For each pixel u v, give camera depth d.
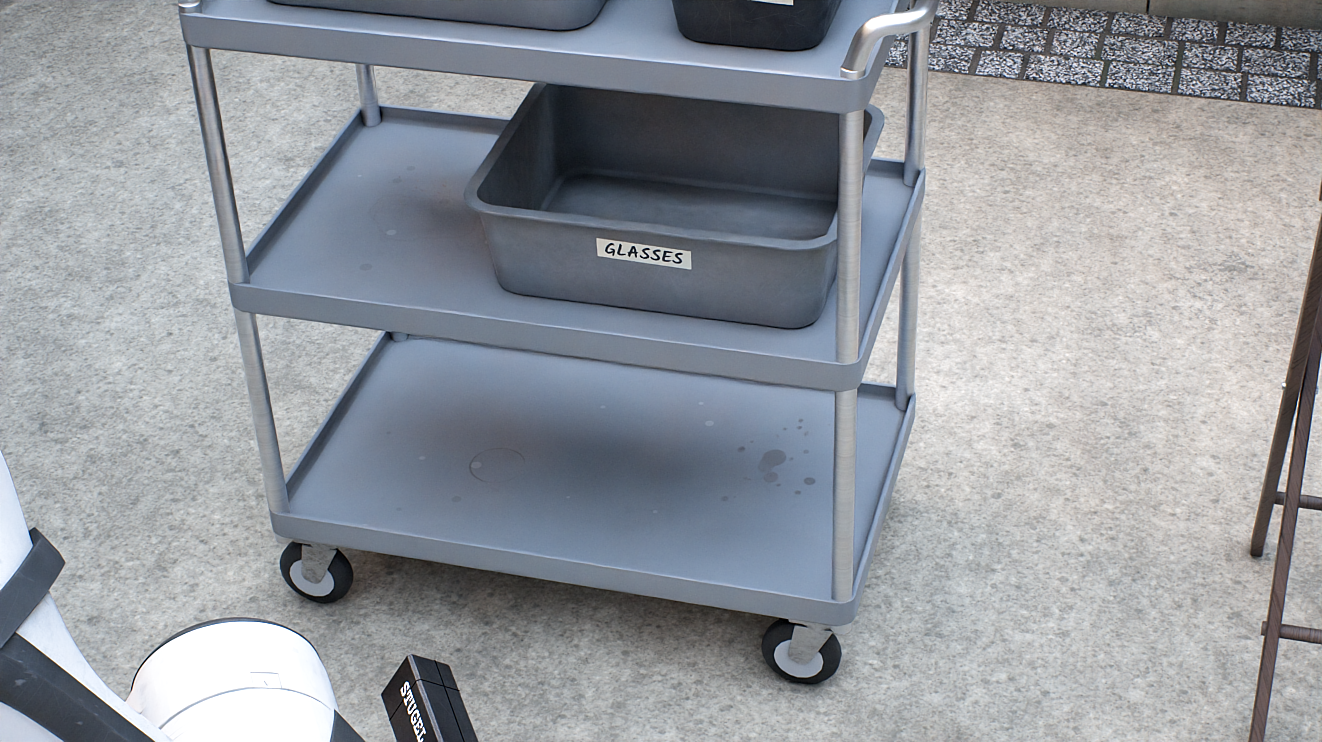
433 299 2.539
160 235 3.625
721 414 2.917
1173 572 2.852
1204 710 2.647
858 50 2.142
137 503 3.051
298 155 3.823
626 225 2.410
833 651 2.660
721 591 2.614
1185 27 4.082
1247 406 3.135
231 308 3.440
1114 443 3.077
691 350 2.413
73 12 4.317
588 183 2.730
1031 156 3.726
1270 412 3.121
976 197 3.625
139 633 2.832
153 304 3.458
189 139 3.884
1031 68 3.972
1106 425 3.111
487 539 2.725
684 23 2.273
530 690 2.720
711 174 2.709
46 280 3.526
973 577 2.859
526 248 2.483
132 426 3.197
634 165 2.733
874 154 3.751
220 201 2.476
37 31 4.256
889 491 2.761
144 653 2.801
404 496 2.801
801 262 2.388
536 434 2.897
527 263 2.498
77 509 3.045
